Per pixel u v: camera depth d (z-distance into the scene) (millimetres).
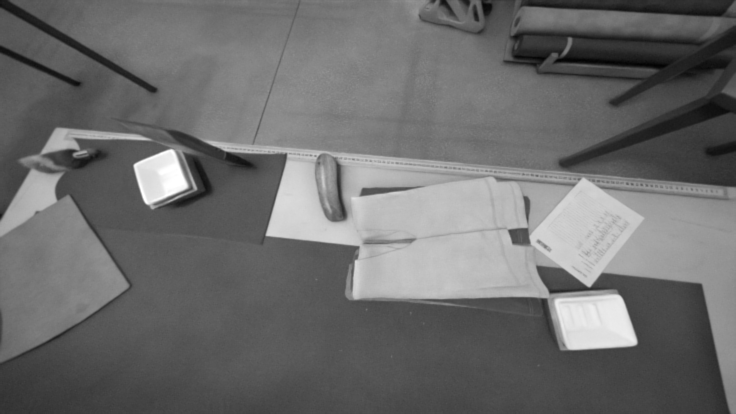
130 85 1566
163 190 434
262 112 1484
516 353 370
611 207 431
